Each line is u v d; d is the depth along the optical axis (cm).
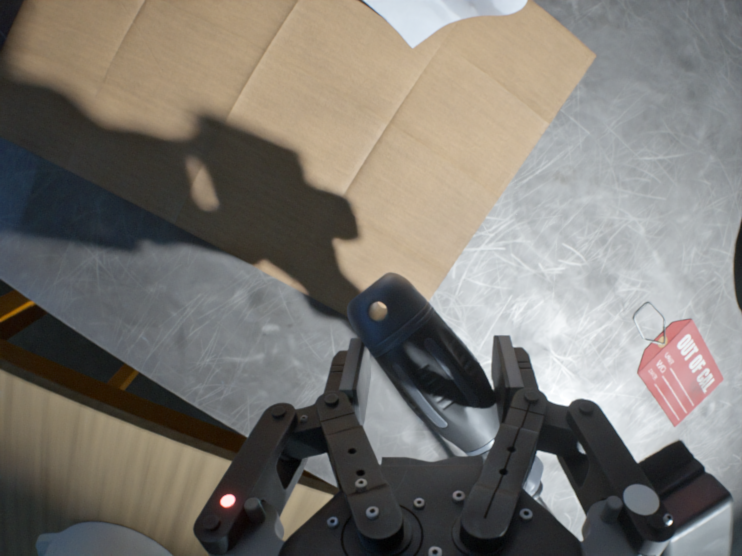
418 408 18.2
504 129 22.3
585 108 22.4
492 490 11.5
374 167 22.7
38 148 19.5
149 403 36.8
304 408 16.5
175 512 37.5
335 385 17.4
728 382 32.7
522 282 27.1
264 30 18.7
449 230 24.6
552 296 27.7
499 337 18.4
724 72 21.4
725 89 22.0
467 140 22.4
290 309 26.3
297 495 37.8
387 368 18.0
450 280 26.6
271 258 24.3
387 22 19.2
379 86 20.7
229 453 36.4
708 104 22.4
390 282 17.1
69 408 31.8
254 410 29.1
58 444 33.1
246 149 21.5
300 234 23.9
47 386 31.3
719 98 22.2
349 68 20.1
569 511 36.8
